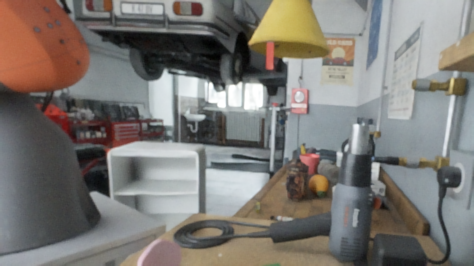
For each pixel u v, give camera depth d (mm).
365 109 2555
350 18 3527
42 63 477
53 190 530
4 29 435
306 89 3649
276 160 6183
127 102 5839
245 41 4539
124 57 5524
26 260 465
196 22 3208
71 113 4295
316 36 925
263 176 4990
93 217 611
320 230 523
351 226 490
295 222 533
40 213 510
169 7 3273
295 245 569
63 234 533
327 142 3821
